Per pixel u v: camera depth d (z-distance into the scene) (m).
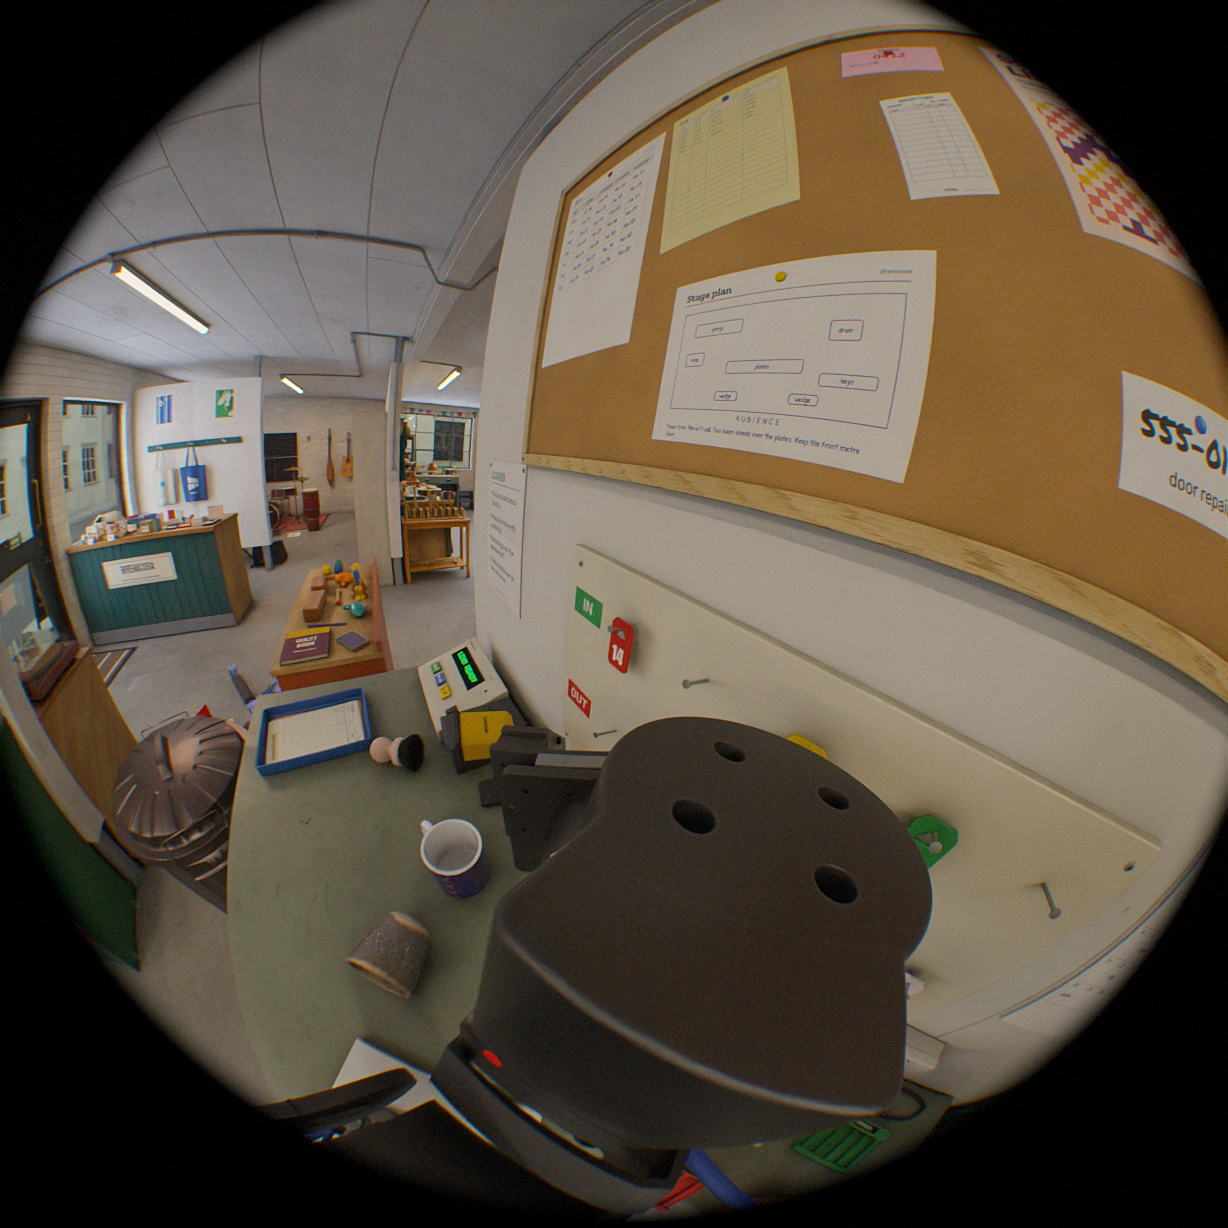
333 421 5.252
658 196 0.230
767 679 0.227
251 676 1.456
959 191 0.065
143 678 0.951
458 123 0.415
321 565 3.284
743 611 0.253
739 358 0.211
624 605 0.349
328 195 0.550
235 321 1.227
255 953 0.122
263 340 1.724
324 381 3.651
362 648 0.855
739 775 0.052
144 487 1.520
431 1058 0.110
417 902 0.295
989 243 0.070
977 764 0.116
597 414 0.352
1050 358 0.070
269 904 0.194
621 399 0.318
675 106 0.170
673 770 0.051
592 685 0.421
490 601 0.781
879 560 0.171
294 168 0.344
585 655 0.425
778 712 0.221
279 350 2.062
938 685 0.146
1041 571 0.092
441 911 0.294
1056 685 0.091
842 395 0.163
